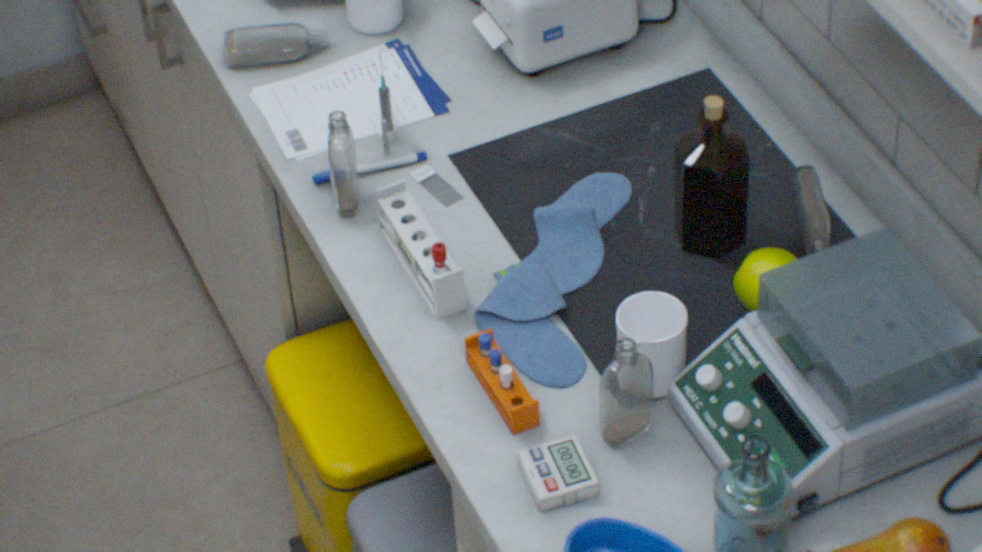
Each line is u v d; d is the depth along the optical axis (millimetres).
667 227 2420
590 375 2263
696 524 2109
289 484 3073
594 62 2645
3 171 3914
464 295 2327
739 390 2145
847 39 2366
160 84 3274
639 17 2707
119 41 3533
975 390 2094
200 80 2936
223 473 3354
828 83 2448
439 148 2542
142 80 3433
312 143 2559
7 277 3706
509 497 2147
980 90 1704
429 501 2719
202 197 3249
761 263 2265
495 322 2322
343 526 2844
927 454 2129
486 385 2244
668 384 2201
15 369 3542
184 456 3384
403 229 2368
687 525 2109
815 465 2059
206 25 2743
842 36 2375
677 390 2189
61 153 3942
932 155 2271
